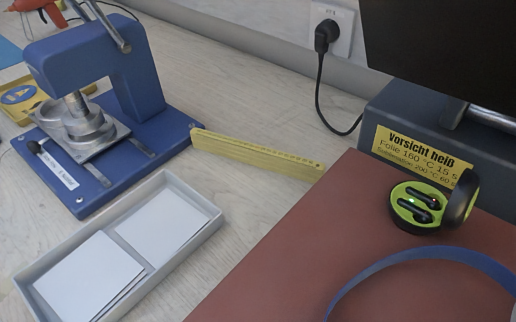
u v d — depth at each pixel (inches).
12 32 39.25
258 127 24.82
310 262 12.58
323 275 12.19
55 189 20.04
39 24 40.68
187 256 17.29
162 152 22.05
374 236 13.26
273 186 20.68
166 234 18.13
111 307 15.35
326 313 10.29
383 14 10.91
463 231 13.25
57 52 17.96
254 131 24.51
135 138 22.68
